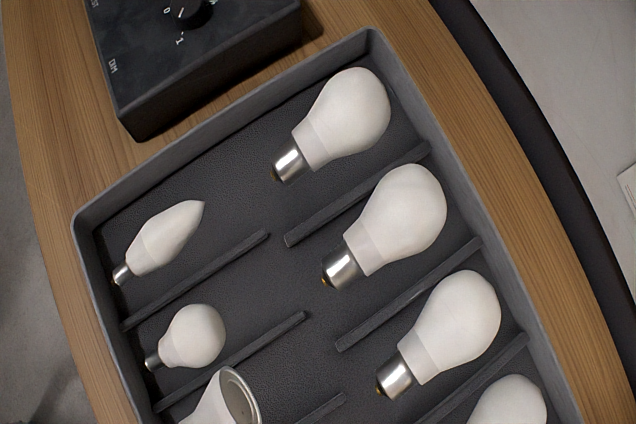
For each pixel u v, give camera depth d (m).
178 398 0.304
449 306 0.281
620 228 0.272
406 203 0.291
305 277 0.335
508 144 0.374
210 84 0.368
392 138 0.361
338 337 0.325
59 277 0.345
